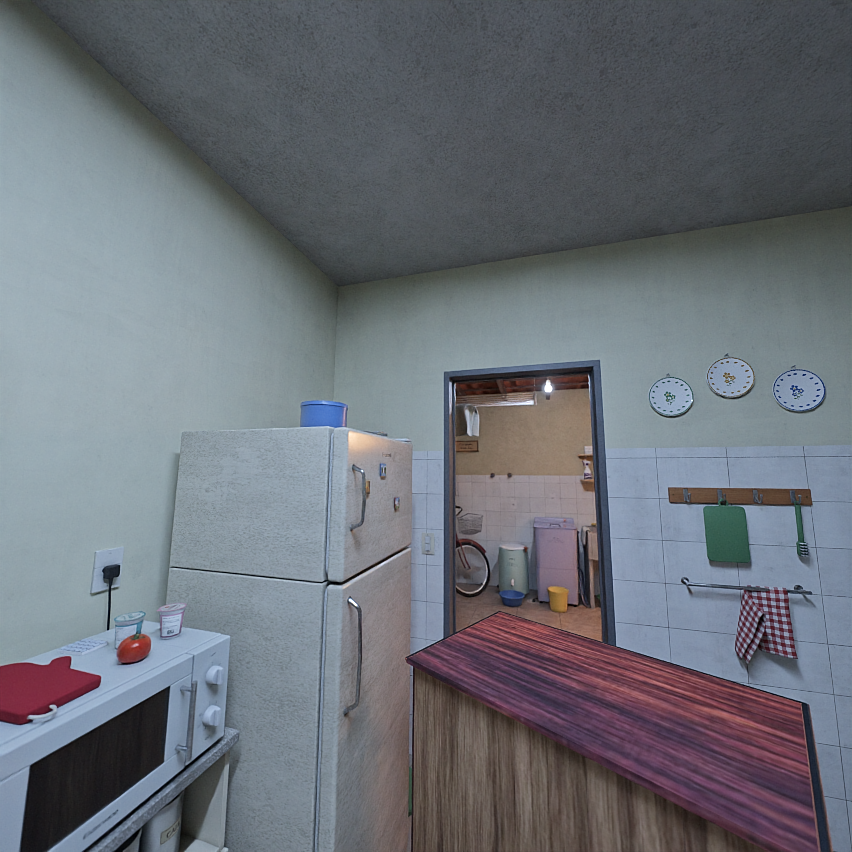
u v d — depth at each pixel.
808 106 1.239
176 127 1.331
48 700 0.665
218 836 0.957
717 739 0.870
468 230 1.897
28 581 0.930
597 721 0.935
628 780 0.803
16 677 0.737
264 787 1.013
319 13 0.997
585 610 4.035
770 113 1.265
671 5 0.974
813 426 1.635
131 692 0.750
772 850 0.622
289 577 1.075
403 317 2.302
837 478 1.585
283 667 1.043
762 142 1.377
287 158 1.464
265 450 1.158
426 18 1.008
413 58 1.107
